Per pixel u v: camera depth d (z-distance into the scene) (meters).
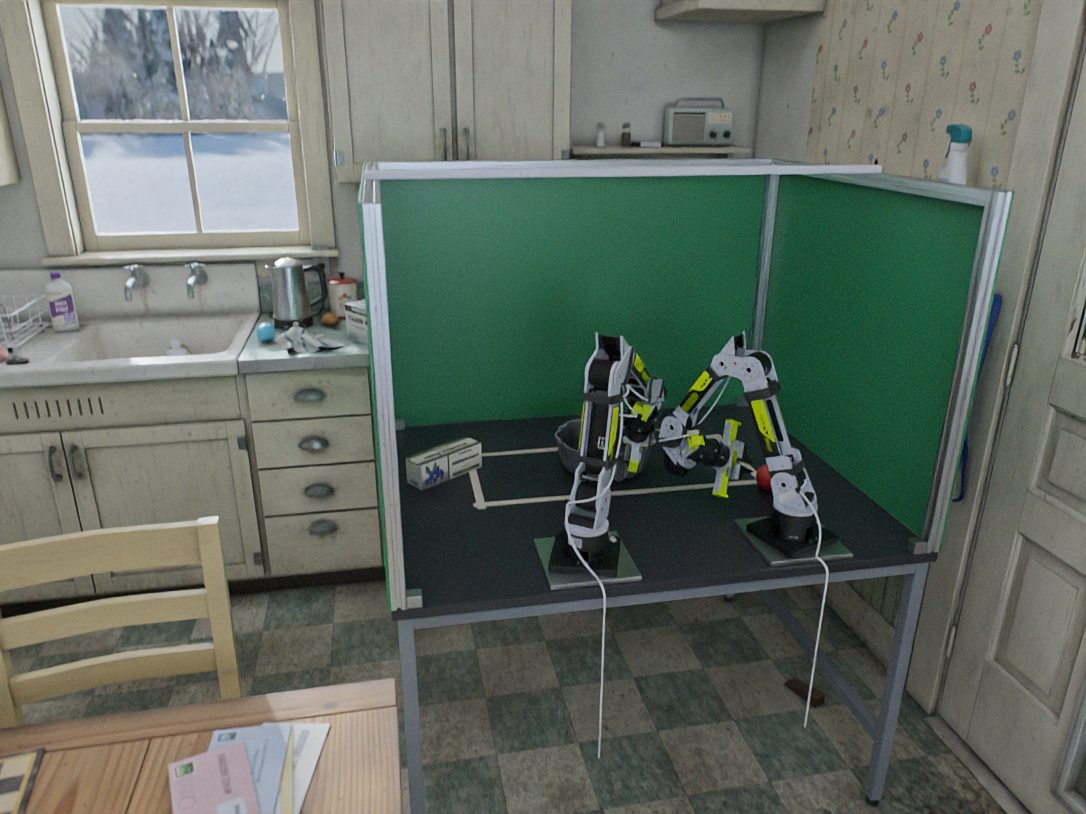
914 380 1.809
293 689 2.424
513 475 2.118
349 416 2.647
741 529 1.838
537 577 1.665
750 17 2.842
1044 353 1.860
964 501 2.125
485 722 2.299
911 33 2.238
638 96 3.055
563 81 2.677
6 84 2.646
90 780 1.149
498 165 2.196
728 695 2.408
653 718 2.316
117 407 2.504
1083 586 1.813
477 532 1.837
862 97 2.479
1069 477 1.821
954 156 1.977
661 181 2.327
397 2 2.507
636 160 2.263
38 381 2.375
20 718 1.441
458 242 2.277
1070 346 1.803
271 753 1.189
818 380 2.216
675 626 2.723
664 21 2.980
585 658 2.565
